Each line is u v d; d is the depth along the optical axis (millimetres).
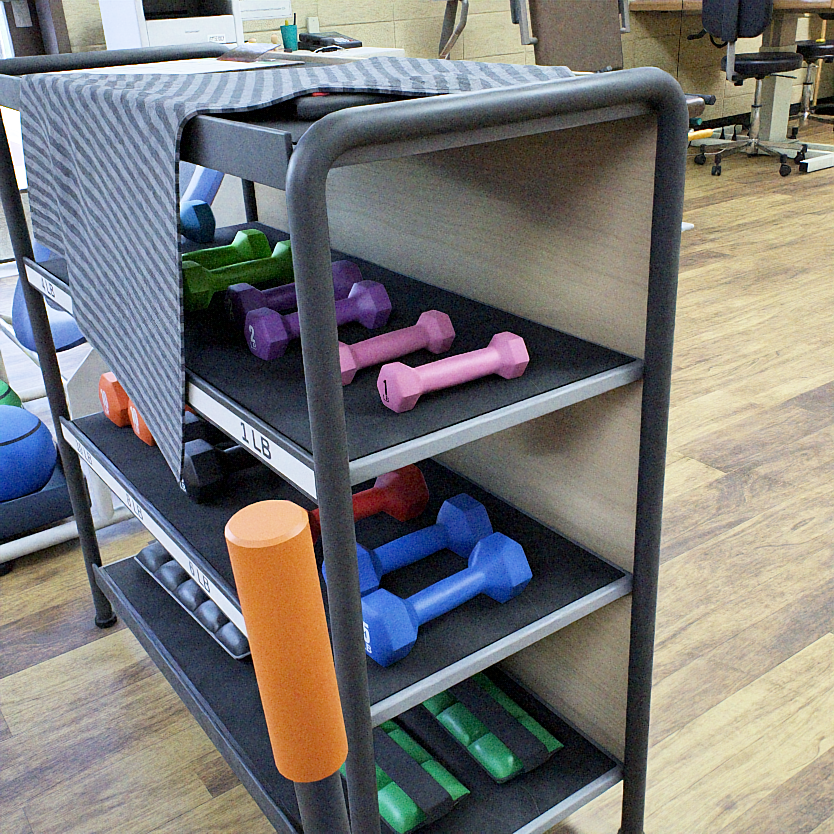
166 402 1034
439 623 1019
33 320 1478
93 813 1331
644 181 917
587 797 1166
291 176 665
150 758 1418
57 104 1056
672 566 1797
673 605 1688
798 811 1276
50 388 1525
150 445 1447
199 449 1264
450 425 857
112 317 1108
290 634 395
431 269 1250
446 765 1212
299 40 4293
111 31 3606
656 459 997
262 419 888
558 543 1148
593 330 1031
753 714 1439
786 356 2704
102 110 943
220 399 918
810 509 1958
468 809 1147
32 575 1879
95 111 963
